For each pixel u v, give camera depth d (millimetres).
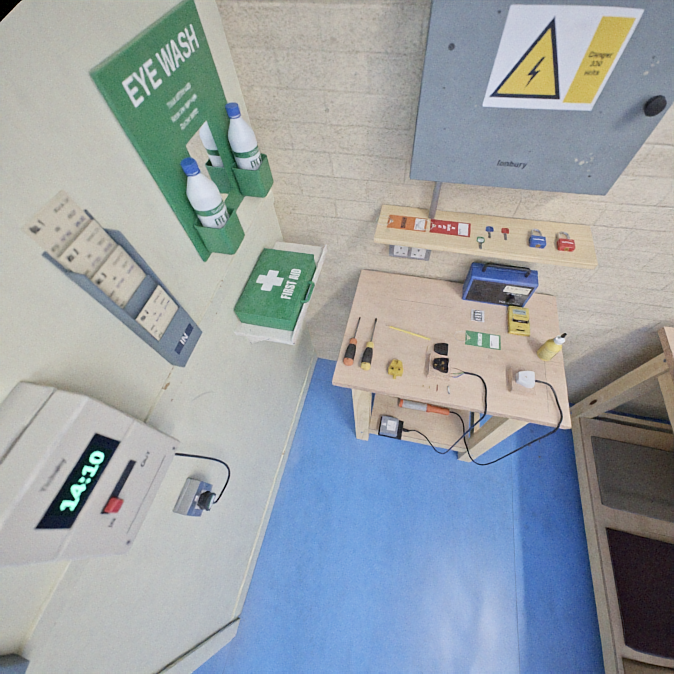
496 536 1596
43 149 440
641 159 789
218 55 743
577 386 1738
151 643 871
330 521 1658
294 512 1685
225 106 731
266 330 1008
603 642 1304
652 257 1002
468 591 1495
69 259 481
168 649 959
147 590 814
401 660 1391
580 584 1495
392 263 1260
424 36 683
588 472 1540
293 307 967
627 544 1386
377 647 1414
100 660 702
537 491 1687
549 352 1025
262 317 964
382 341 1133
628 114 621
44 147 441
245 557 1452
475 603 1473
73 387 533
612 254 1021
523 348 1096
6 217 413
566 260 889
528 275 1074
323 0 671
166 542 854
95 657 686
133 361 644
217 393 980
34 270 452
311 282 1046
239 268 966
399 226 983
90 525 480
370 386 1051
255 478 1411
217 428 1015
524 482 1711
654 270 1039
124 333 612
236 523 1288
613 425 1643
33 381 474
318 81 791
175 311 693
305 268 1043
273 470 1641
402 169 931
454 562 1551
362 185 1002
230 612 1389
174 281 719
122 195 561
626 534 1404
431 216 986
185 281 755
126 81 524
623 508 1453
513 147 707
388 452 1816
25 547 396
